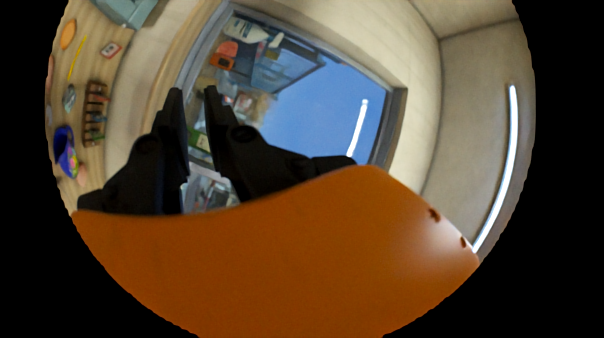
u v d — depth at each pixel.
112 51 0.183
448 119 0.678
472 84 0.494
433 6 0.600
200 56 0.452
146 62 0.314
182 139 0.055
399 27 0.623
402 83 0.603
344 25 0.504
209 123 0.051
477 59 0.434
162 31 0.327
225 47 0.693
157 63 0.327
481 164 0.303
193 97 0.603
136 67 0.300
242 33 0.610
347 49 0.570
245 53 3.080
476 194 0.249
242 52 3.065
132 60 0.293
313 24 0.500
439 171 0.618
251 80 5.551
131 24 0.177
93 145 0.155
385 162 0.601
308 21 0.493
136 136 0.299
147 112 0.279
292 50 2.216
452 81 0.688
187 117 0.603
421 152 0.653
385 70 0.581
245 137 0.050
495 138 0.237
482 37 0.340
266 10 0.497
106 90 0.211
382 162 0.611
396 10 0.635
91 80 0.143
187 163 0.056
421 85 0.657
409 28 0.662
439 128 0.740
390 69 0.568
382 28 0.572
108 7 0.081
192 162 0.400
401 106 0.626
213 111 0.055
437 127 0.735
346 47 0.560
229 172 0.053
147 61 0.315
